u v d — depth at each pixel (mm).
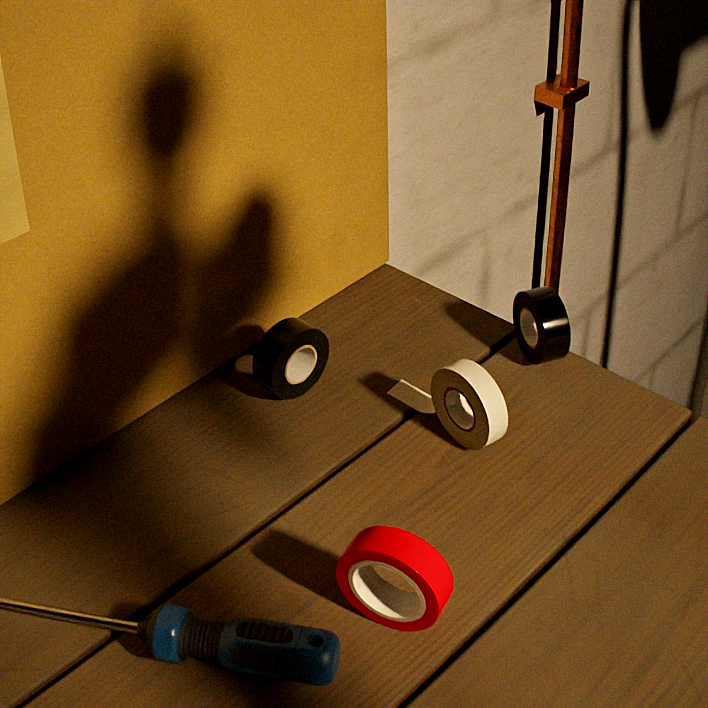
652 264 1326
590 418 713
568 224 1111
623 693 543
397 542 553
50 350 638
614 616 583
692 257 1423
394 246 895
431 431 708
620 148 1131
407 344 781
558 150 990
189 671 562
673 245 1354
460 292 1005
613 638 572
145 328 691
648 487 661
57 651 573
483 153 937
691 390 1654
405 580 609
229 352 763
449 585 560
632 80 1090
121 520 650
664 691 542
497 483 668
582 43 986
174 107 631
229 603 599
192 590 607
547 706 539
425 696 547
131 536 640
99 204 620
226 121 668
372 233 831
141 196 642
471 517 646
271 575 614
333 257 807
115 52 582
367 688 552
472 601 596
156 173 643
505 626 581
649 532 632
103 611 595
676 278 1409
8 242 582
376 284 842
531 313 740
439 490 665
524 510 650
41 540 638
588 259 1181
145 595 604
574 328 1227
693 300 1494
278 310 784
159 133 631
